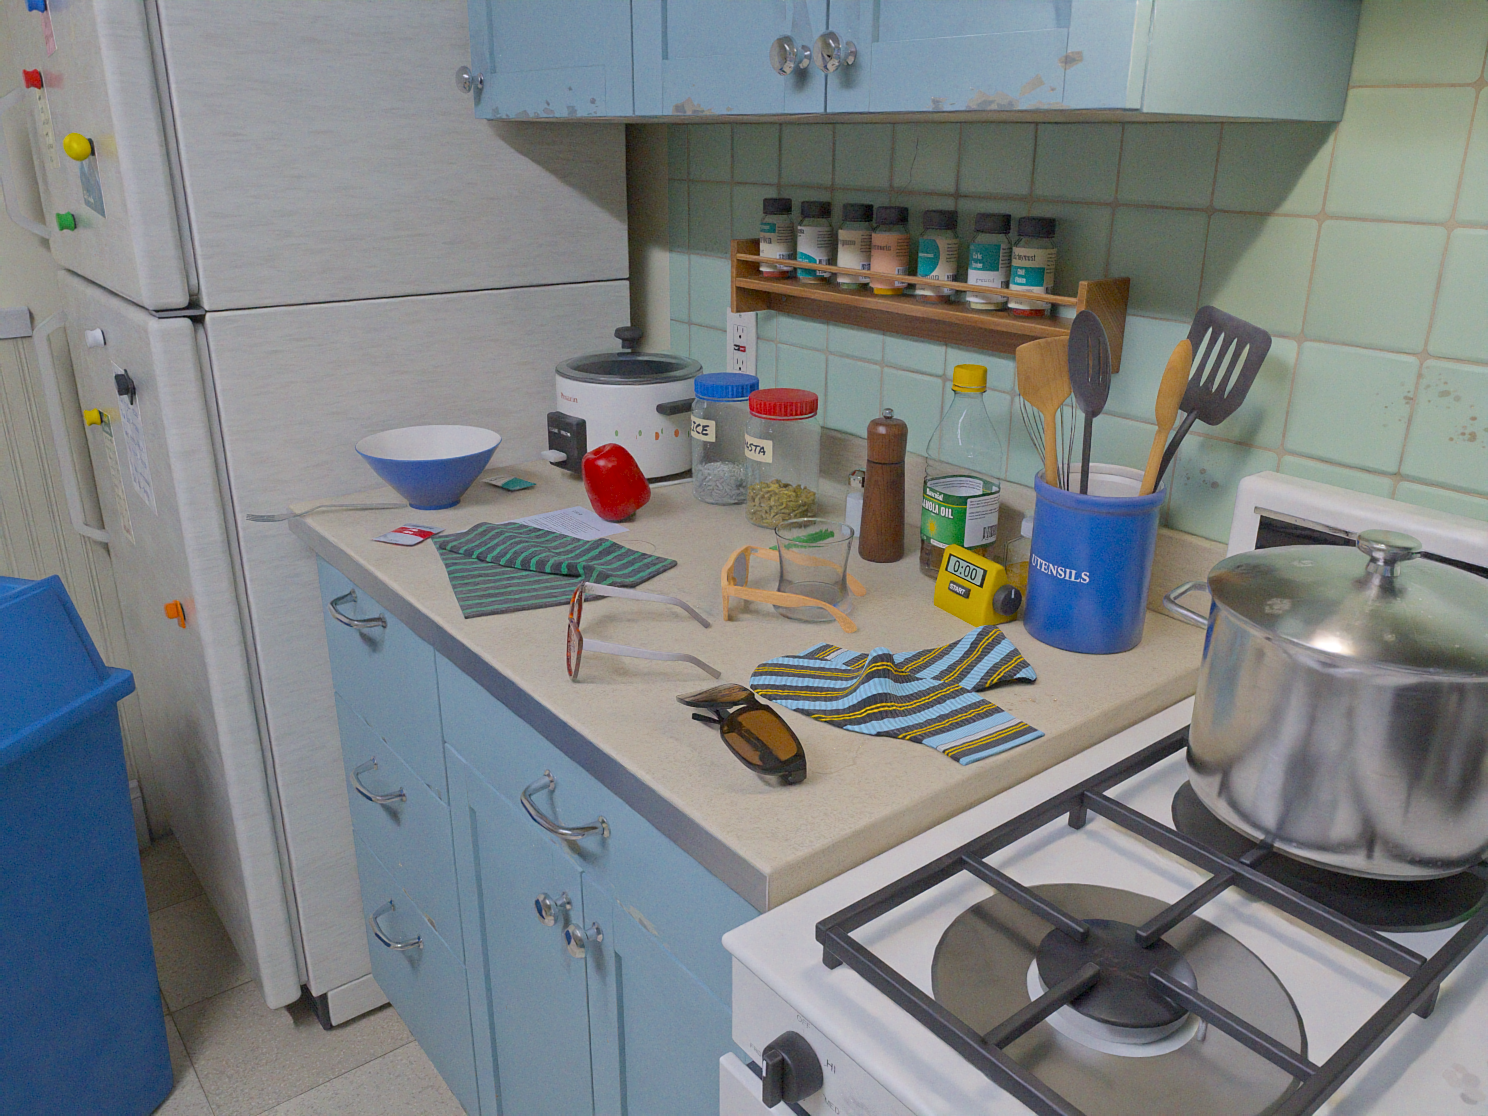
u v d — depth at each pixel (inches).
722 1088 30.93
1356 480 40.36
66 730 55.17
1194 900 28.82
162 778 84.40
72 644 56.07
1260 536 39.67
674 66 46.05
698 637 44.52
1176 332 44.66
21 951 55.14
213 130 53.64
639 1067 43.06
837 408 61.26
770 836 31.85
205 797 70.41
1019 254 47.08
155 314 54.75
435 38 58.87
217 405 57.79
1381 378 38.96
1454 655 27.41
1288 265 40.65
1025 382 41.02
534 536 54.89
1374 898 31.11
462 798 51.33
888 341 57.19
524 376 67.58
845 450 60.35
